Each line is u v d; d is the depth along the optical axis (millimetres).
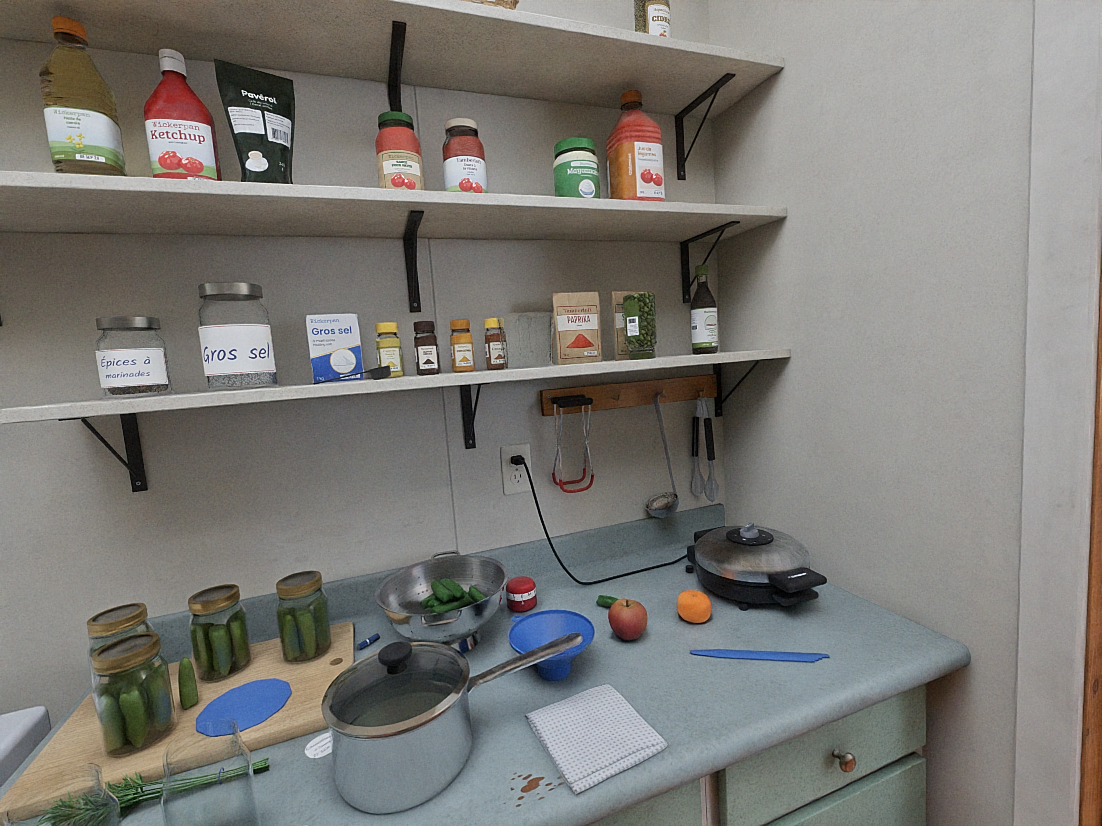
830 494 1036
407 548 1067
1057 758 706
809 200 1012
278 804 594
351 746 564
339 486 1011
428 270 1042
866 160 893
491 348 1001
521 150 1091
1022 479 712
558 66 973
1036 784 733
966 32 733
